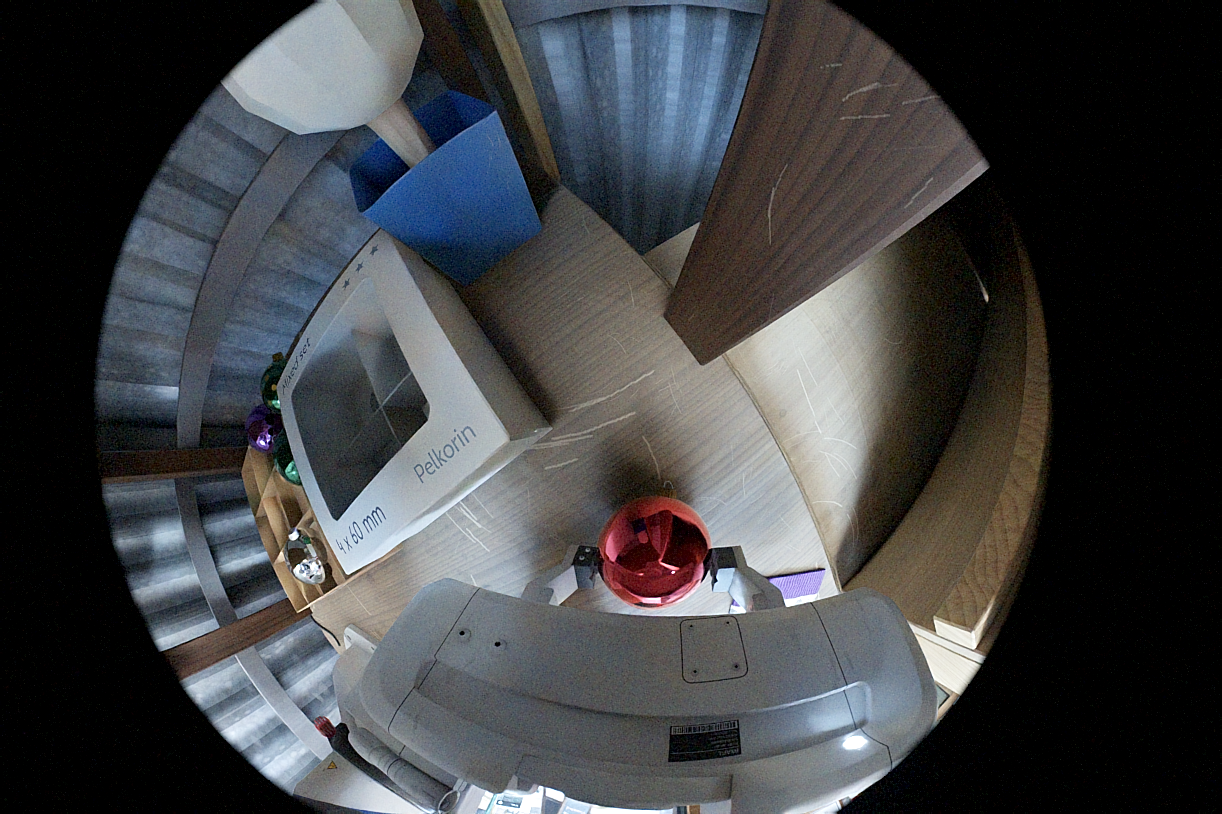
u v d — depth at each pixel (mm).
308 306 259
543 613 83
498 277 174
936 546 73
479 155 90
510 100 140
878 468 184
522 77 113
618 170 396
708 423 149
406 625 72
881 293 186
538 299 169
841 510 193
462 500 173
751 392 219
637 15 90
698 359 147
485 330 174
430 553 176
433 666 59
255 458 212
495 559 167
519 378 169
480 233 140
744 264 64
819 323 205
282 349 268
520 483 166
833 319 202
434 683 52
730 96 258
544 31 105
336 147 124
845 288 198
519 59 95
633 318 159
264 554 235
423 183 87
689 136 359
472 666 60
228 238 80
